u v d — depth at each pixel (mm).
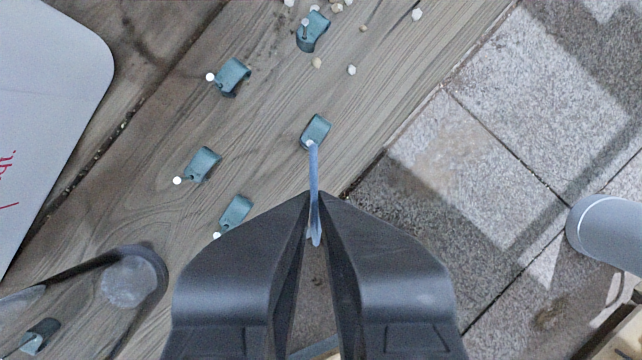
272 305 73
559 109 1083
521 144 1093
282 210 115
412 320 70
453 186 1102
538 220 1123
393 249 83
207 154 201
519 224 1123
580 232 1067
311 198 134
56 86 159
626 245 912
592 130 1094
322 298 1133
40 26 138
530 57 1062
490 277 1141
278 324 102
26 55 134
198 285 70
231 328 69
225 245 85
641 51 1069
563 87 1075
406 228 1114
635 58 1071
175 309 69
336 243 99
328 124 201
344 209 116
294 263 118
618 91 1082
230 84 194
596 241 1009
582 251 1093
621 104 1087
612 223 967
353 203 1100
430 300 70
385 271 73
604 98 1083
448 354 65
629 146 1103
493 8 210
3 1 120
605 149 1102
